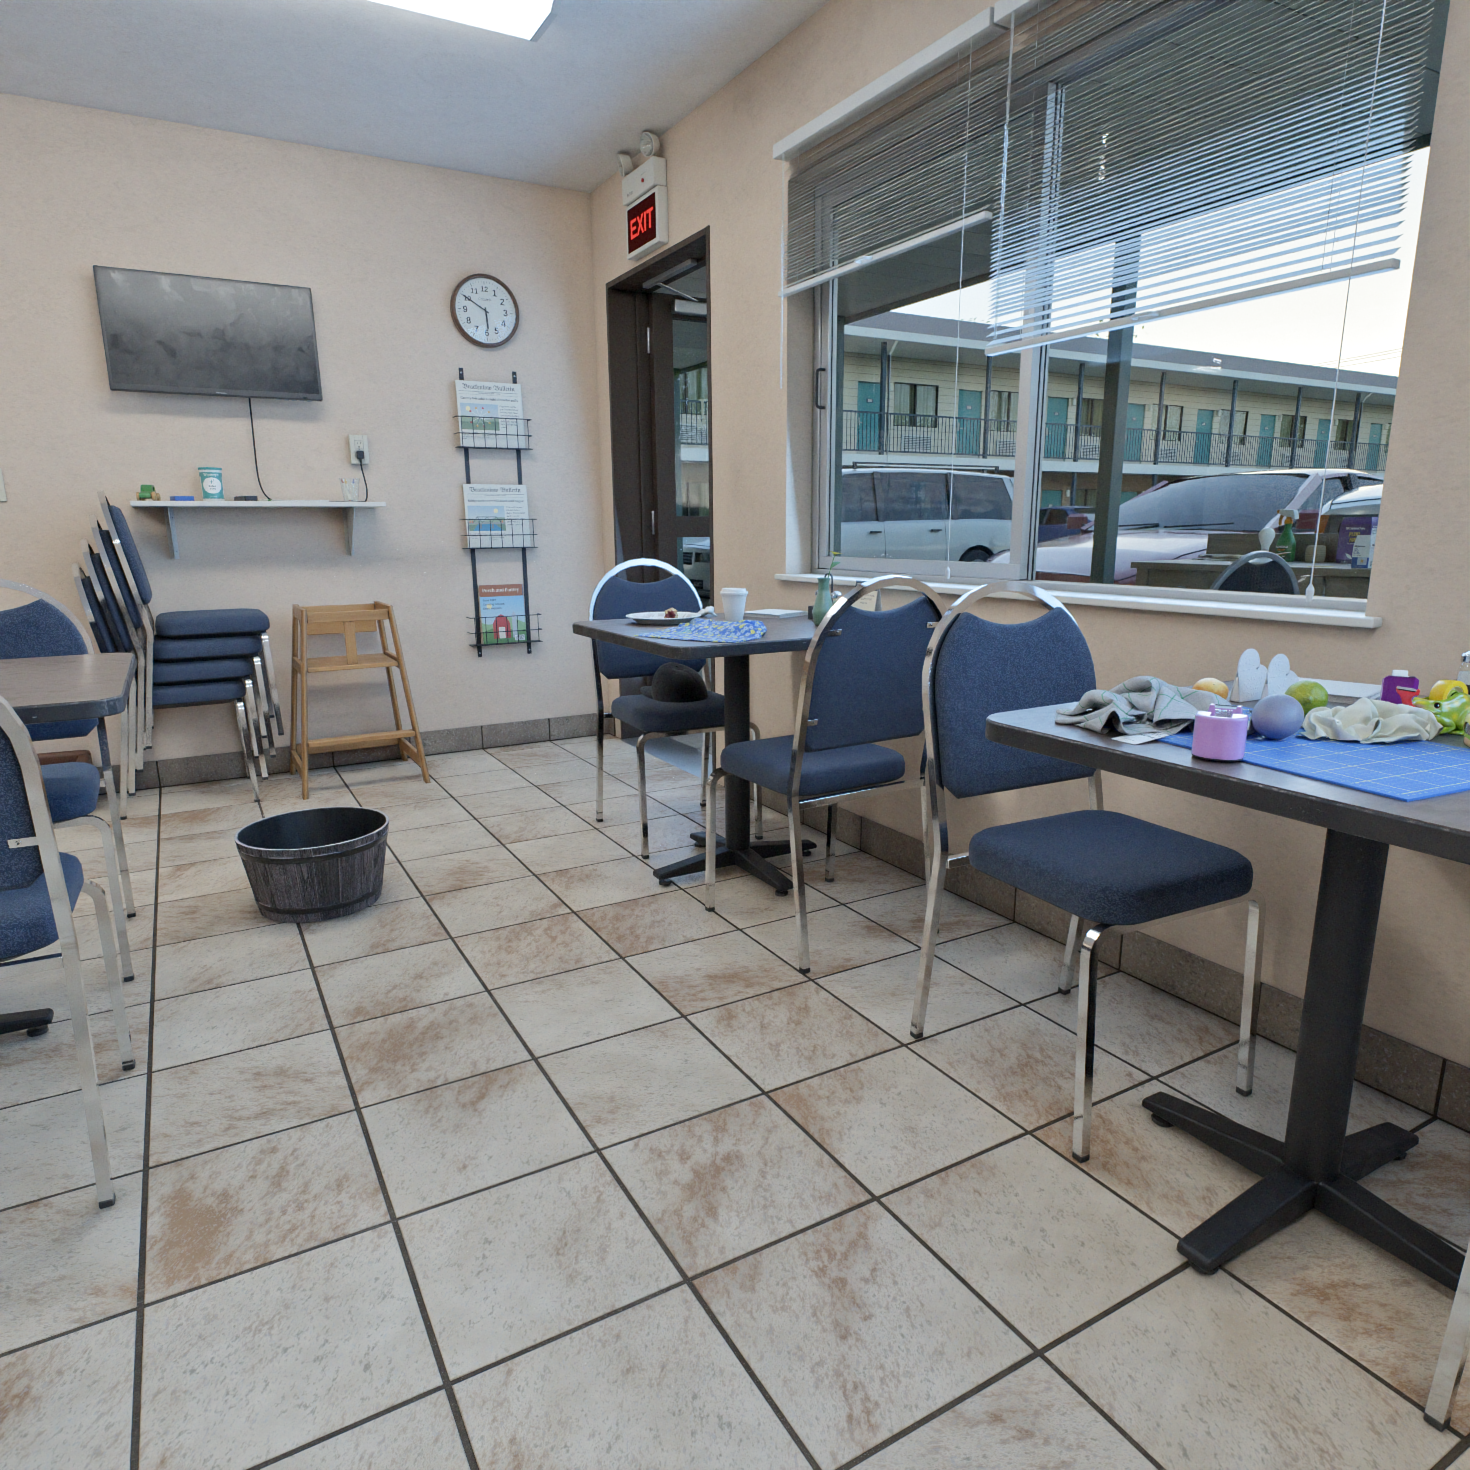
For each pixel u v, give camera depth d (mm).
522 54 3071
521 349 4334
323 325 3927
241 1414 1150
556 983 2228
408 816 3528
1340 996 1368
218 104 3415
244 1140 1668
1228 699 1573
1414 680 1390
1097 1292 1322
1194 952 2092
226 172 3668
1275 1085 1803
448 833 3328
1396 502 1646
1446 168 1528
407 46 3014
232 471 3865
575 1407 1155
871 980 2231
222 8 2786
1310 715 1275
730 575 3654
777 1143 1645
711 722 3065
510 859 3062
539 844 3205
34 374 3498
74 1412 1154
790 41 2951
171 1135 1680
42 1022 2007
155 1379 1198
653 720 2990
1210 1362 1210
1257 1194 1421
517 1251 1405
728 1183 1546
